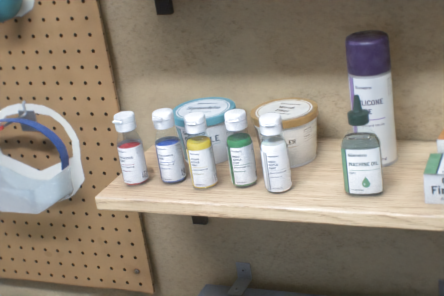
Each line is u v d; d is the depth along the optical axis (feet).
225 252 4.781
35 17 4.536
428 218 3.424
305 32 4.092
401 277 4.425
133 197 3.957
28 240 5.196
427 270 4.353
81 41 4.488
